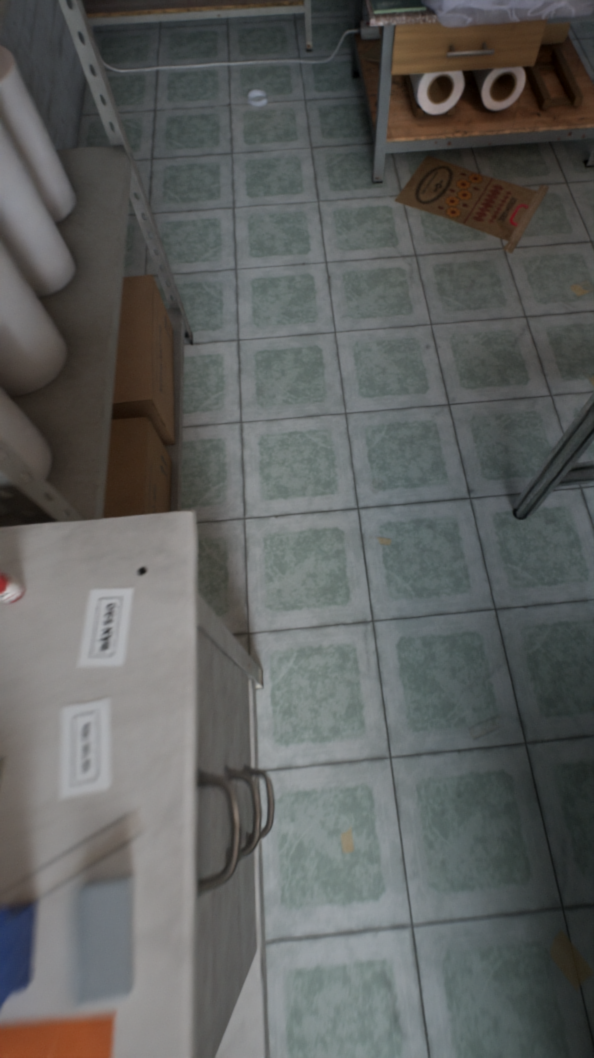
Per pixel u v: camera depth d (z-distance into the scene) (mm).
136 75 2241
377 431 1514
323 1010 994
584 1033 976
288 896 1067
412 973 1015
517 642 1268
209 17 2160
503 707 1209
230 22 2402
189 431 1521
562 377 1584
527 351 1625
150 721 455
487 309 1695
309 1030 982
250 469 1468
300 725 1198
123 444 1142
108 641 482
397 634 1279
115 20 2142
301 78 2220
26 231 865
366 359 1619
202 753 598
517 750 1172
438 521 1399
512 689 1225
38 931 395
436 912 1054
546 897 1062
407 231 1844
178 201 1919
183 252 1814
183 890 405
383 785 1147
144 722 454
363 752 1174
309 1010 994
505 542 1372
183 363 1499
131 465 1120
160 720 455
